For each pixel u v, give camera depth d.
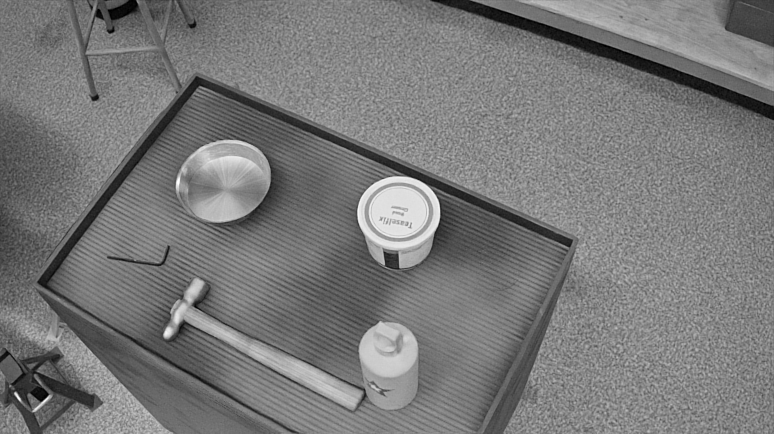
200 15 2.773
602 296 2.227
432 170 2.439
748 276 2.240
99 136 2.537
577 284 2.247
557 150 2.462
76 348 2.189
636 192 2.385
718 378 2.098
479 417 1.141
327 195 1.323
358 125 2.525
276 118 1.401
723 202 2.360
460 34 2.694
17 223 2.390
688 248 2.290
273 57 2.668
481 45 2.669
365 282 1.247
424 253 1.235
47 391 1.951
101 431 2.073
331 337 1.206
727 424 2.035
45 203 2.421
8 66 2.702
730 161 2.430
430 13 2.743
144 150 1.371
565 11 2.410
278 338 1.207
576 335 2.175
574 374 2.122
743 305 2.198
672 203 2.363
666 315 2.193
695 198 2.370
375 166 1.348
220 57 2.676
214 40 2.714
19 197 2.435
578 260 2.283
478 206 1.307
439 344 1.196
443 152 2.469
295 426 1.141
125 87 2.630
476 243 1.274
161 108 2.581
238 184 1.324
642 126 2.499
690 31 2.367
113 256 1.274
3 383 2.139
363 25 2.724
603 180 2.407
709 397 2.074
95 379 2.145
